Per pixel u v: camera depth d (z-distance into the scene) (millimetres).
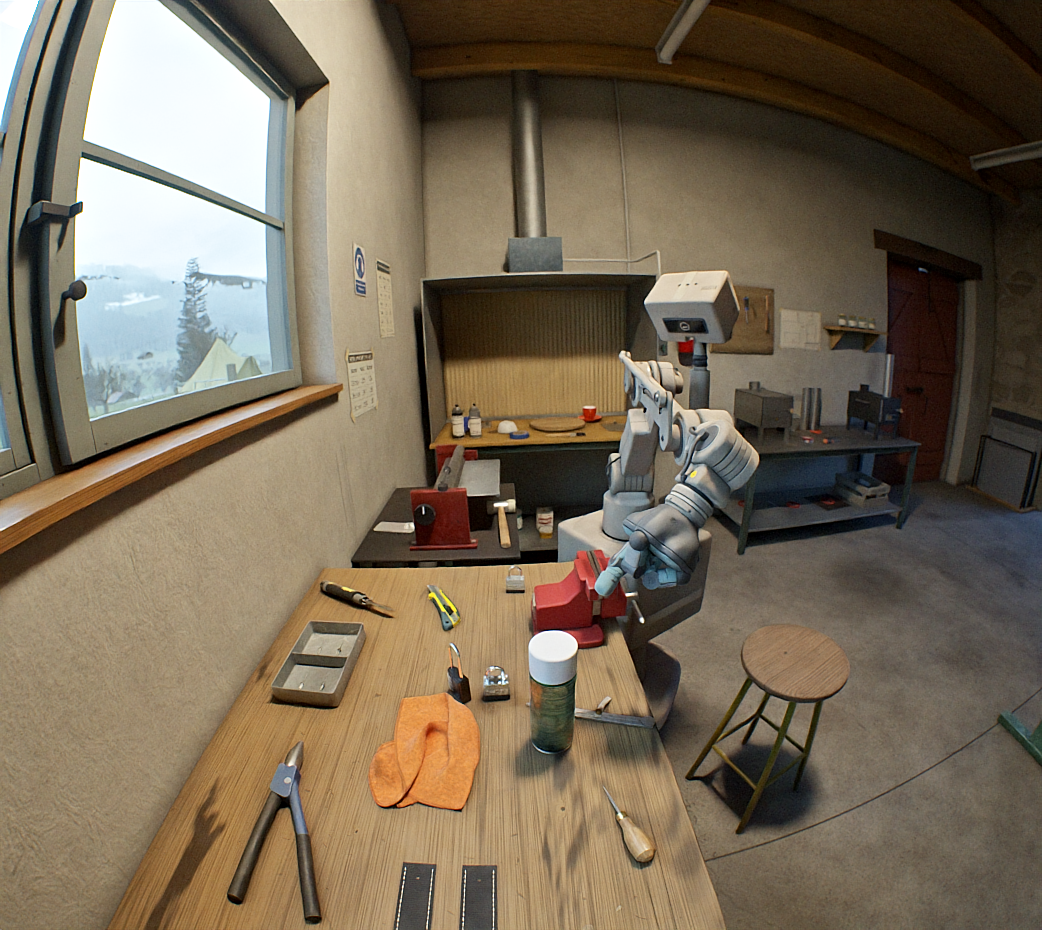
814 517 2736
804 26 1305
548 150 2595
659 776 481
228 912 260
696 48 1903
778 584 2315
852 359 3020
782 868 798
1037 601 1440
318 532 1070
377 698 650
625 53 2017
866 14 1081
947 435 3460
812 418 3013
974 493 3126
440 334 2905
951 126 1732
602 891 332
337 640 790
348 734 570
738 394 2873
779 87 2039
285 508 901
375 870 358
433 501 1310
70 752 256
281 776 456
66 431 403
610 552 1173
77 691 297
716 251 2799
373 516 1560
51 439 397
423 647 784
